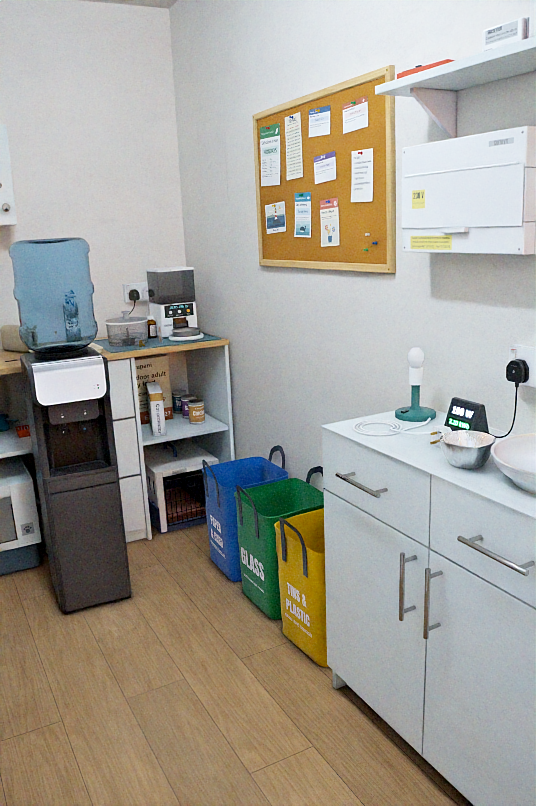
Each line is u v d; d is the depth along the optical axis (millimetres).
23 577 2707
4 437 2848
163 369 3163
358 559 1708
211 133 2848
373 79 1841
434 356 1830
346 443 1674
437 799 1554
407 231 1700
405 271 1880
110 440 2357
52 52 2852
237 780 1645
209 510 2699
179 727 1838
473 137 1454
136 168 3129
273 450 2746
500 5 1440
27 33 2790
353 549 1722
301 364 2480
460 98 1593
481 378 1686
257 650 2172
